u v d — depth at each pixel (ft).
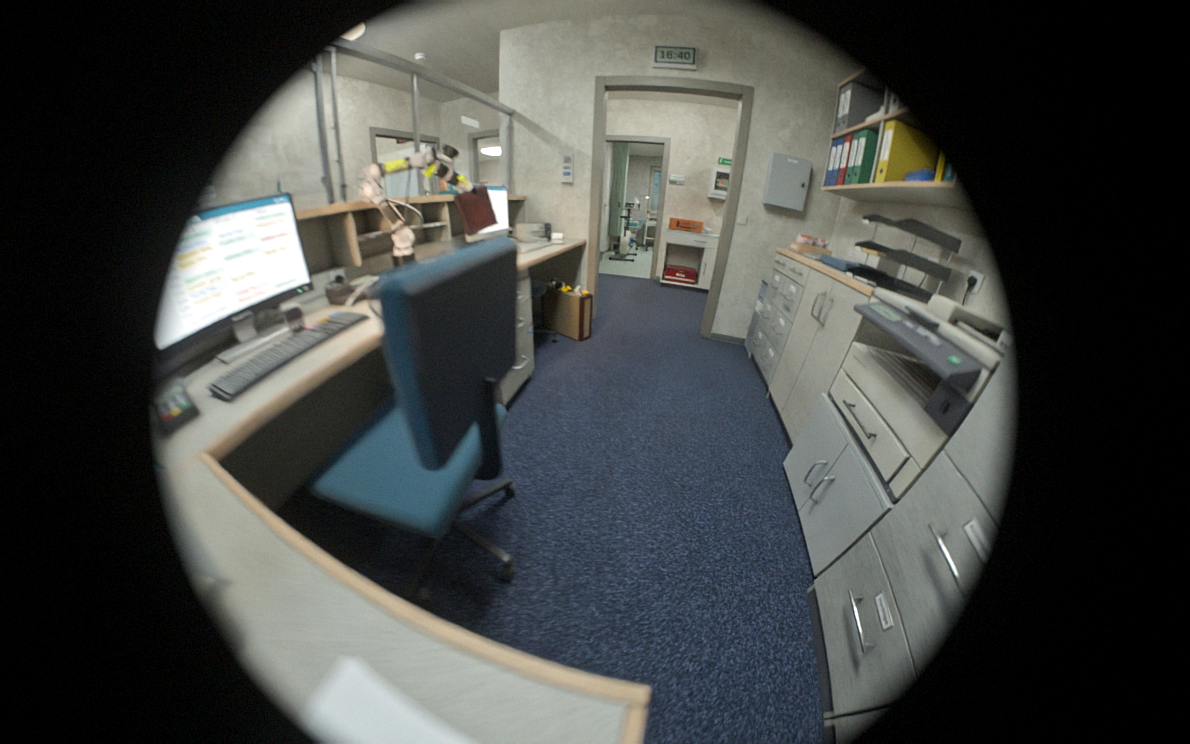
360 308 2.790
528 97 5.955
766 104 4.799
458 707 0.496
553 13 4.311
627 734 0.471
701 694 1.998
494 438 2.200
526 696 0.536
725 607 2.676
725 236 6.843
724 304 7.860
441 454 1.475
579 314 7.416
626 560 3.170
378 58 2.575
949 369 1.377
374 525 3.008
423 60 5.642
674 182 11.707
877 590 1.684
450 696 0.514
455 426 1.586
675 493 3.967
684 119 10.035
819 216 5.842
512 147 6.815
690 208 12.183
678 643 2.409
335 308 2.849
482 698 0.522
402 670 0.542
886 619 1.469
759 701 1.870
